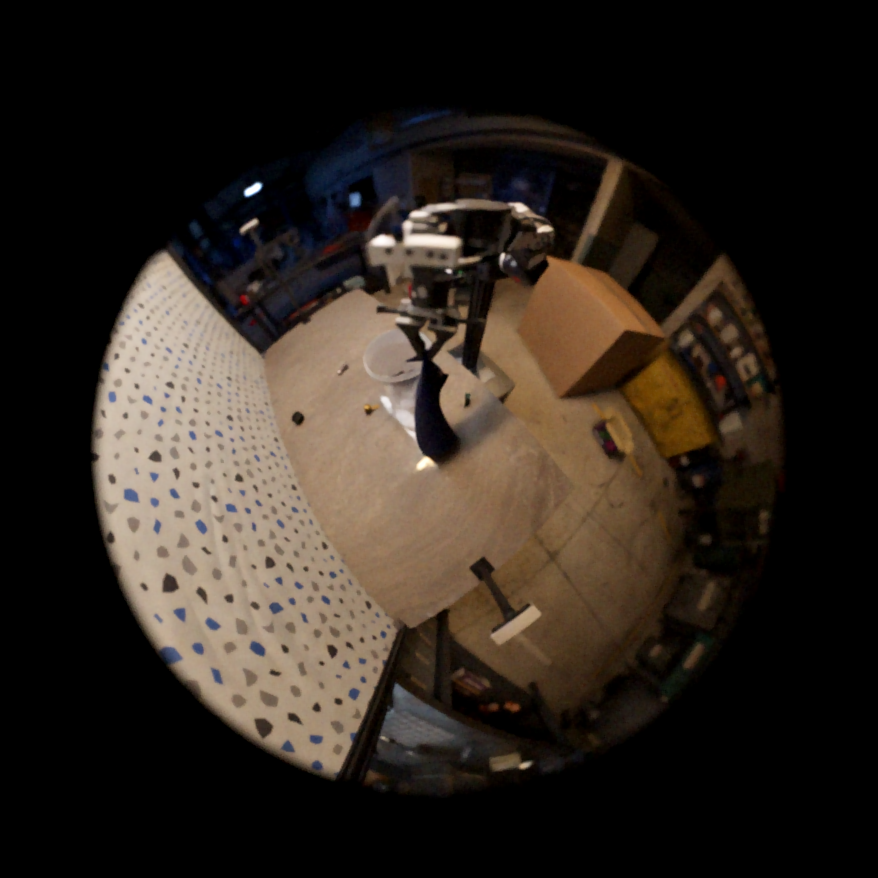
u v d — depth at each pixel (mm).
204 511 173
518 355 1657
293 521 437
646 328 674
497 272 405
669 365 823
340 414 664
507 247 180
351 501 577
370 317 819
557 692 674
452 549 534
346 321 822
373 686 190
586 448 1391
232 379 438
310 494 583
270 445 539
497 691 665
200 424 236
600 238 818
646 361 1179
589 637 886
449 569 516
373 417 656
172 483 117
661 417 1151
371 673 223
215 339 358
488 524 552
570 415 1477
